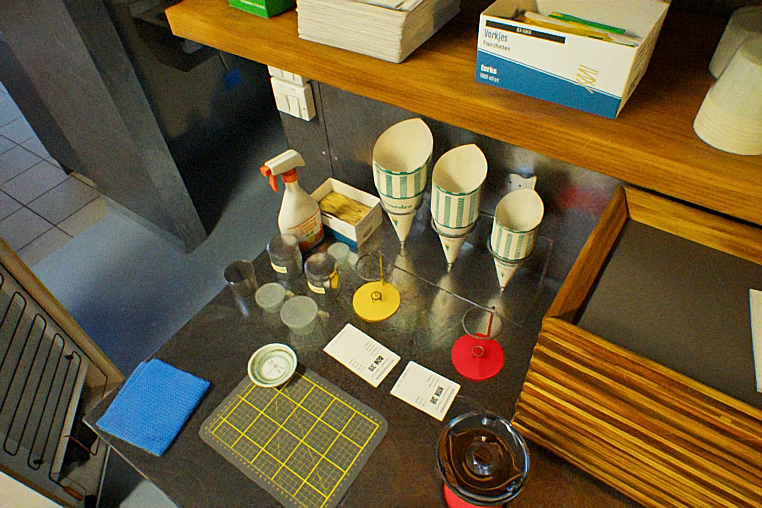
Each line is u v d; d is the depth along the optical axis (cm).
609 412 70.4
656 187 50.0
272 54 69.9
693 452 65.2
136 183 230.1
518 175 101.3
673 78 56.6
